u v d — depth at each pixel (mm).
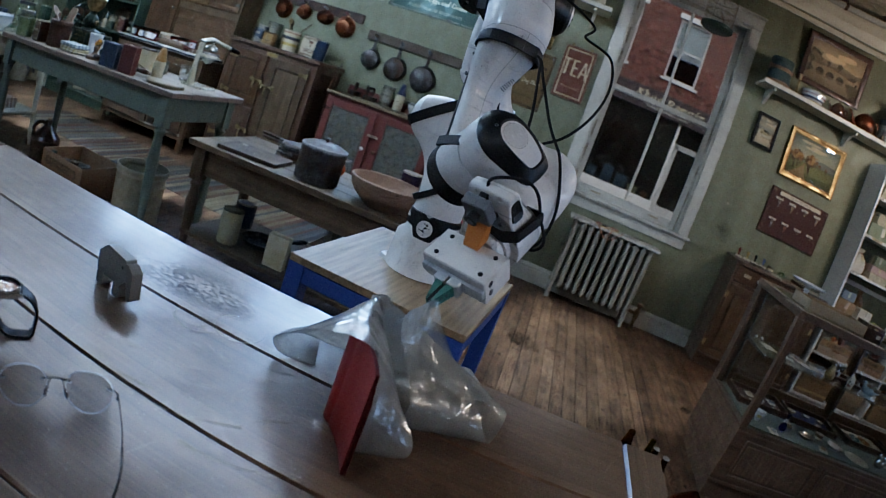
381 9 4583
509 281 4463
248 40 4351
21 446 392
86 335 589
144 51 2728
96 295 678
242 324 770
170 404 548
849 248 3755
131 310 684
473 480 618
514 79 893
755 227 4133
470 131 767
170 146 4702
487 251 722
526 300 4138
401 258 1272
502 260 709
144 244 884
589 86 4293
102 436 456
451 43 4496
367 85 4716
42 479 373
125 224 927
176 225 3081
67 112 4522
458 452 664
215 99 2718
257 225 2963
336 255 1232
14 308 564
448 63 4507
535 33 834
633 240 4173
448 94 4571
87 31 2916
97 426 465
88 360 549
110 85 2523
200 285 830
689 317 4380
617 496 669
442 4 4451
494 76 884
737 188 4126
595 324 4169
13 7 4942
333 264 1173
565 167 800
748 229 4151
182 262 879
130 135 4571
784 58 3632
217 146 2407
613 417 2724
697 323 4300
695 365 4046
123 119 5043
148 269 809
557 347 3426
